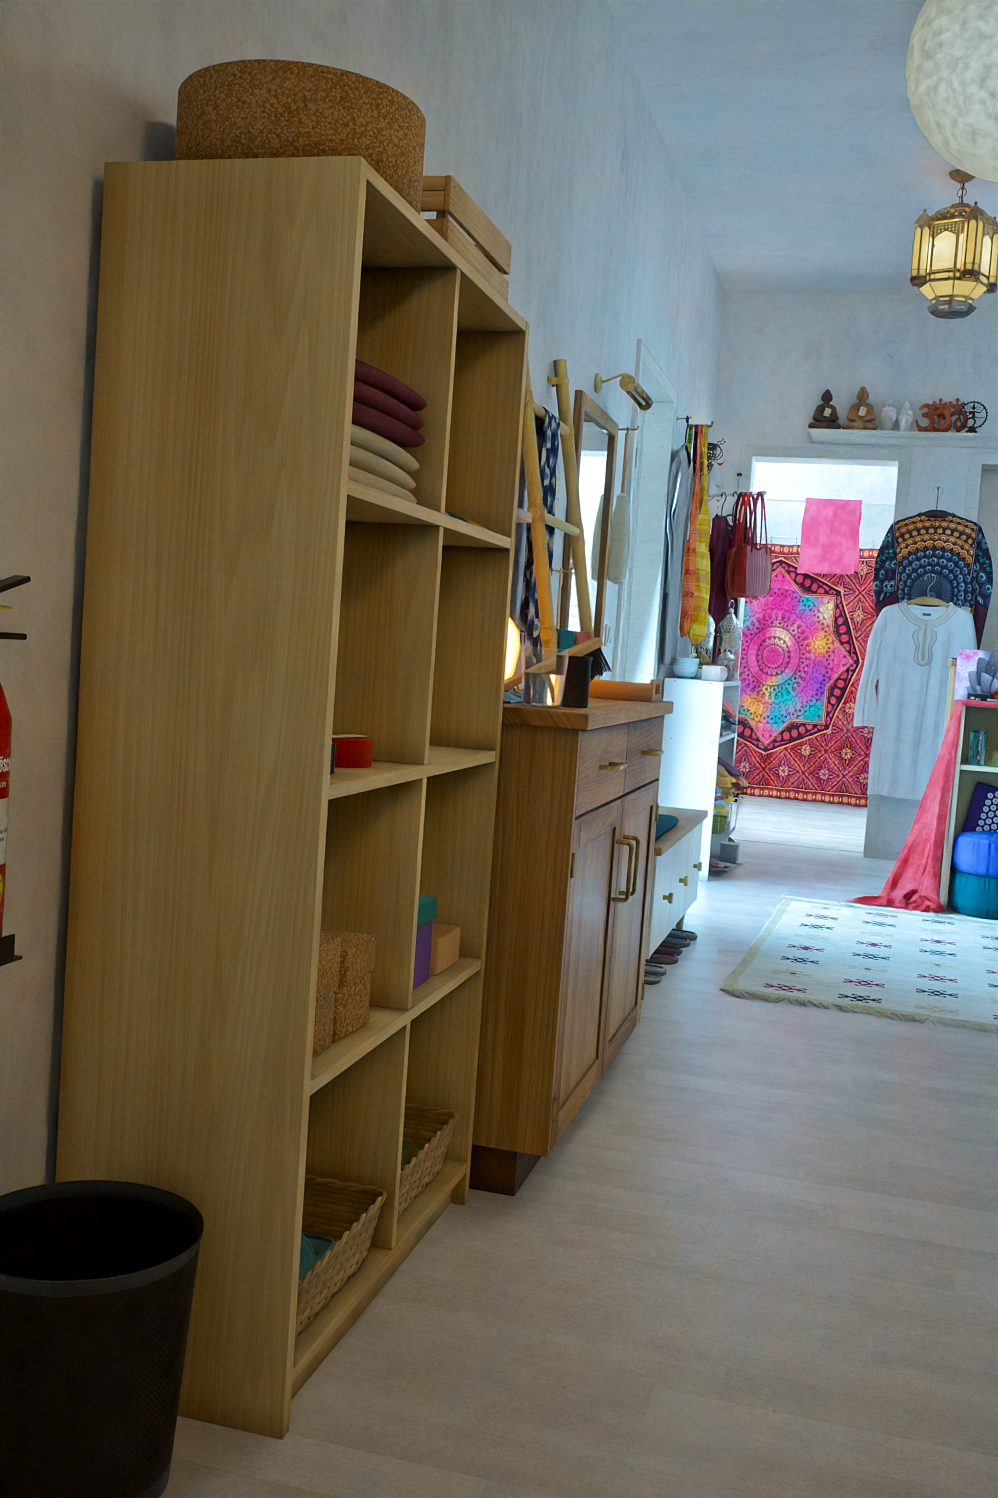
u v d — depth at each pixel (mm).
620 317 4840
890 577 7264
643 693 3179
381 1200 2021
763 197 5900
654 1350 1988
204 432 1661
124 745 1711
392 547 2018
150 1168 1731
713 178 5711
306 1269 1891
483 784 2403
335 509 1622
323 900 2075
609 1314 2087
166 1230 1682
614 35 4368
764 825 8576
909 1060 3577
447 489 2393
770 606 10194
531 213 3615
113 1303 1463
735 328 7474
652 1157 2754
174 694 1689
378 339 2007
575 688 2575
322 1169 2097
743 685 10279
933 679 7175
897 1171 2772
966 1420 1860
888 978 4499
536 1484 1650
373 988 2061
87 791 1728
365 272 2007
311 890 1655
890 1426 1832
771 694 10250
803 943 4974
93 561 1709
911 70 3031
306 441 1628
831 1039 3726
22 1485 1474
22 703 1647
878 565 7285
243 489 1652
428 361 1989
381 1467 1662
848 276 6993
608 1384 1887
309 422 1625
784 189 5783
